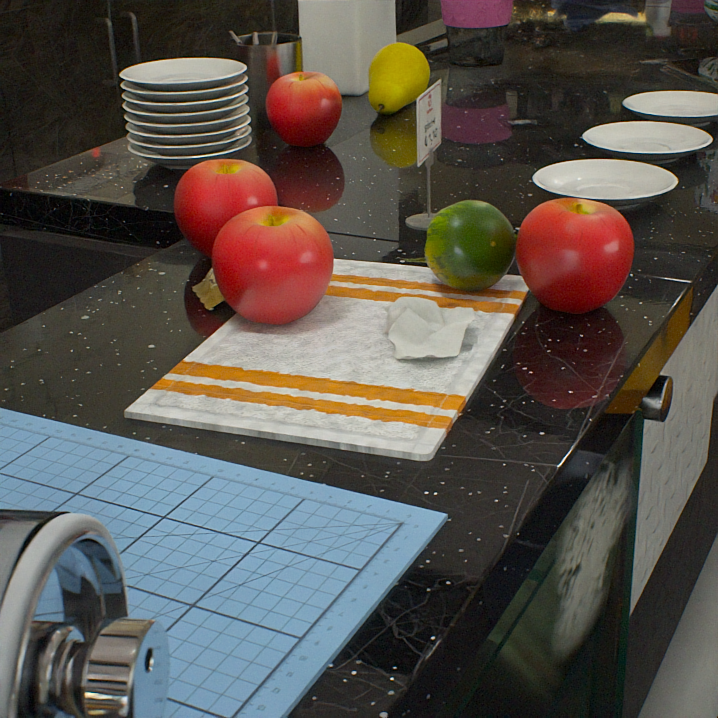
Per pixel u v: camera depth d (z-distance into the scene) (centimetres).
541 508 55.3
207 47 310.0
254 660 44.5
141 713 35.0
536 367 68.0
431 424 61.1
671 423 101.1
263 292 70.7
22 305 107.0
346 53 134.4
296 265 70.4
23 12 249.4
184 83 103.6
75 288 103.2
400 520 53.1
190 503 54.9
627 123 113.2
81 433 61.6
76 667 35.2
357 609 47.2
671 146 108.8
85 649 35.7
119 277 83.6
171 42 296.1
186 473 57.5
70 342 73.2
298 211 73.1
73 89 267.0
